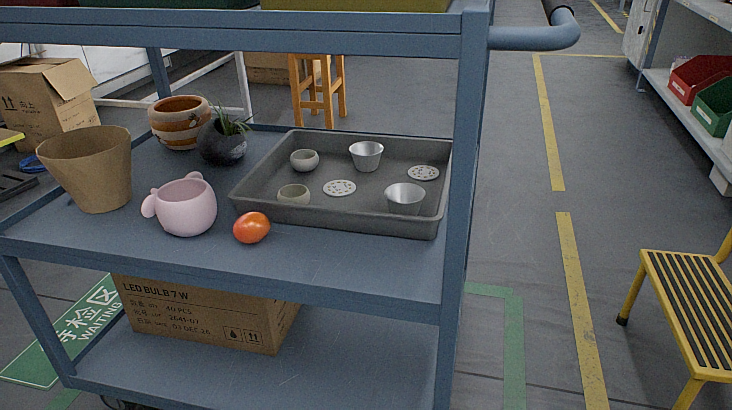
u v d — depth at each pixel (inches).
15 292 33.99
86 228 33.00
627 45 125.32
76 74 89.05
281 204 31.26
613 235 63.80
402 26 17.95
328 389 37.71
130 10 20.41
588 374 44.97
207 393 37.71
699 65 95.72
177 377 39.11
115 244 31.27
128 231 32.54
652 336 48.74
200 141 39.39
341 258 29.33
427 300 25.96
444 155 39.52
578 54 141.72
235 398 37.25
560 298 53.84
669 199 71.14
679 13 107.09
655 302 52.88
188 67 141.79
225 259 29.57
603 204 70.47
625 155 84.01
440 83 121.88
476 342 48.72
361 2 19.98
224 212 34.28
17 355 48.89
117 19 20.79
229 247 30.63
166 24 20.33
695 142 87.74
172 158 42.26
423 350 40.79
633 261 59.05
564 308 52.48
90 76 91.80
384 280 27.46
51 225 33.46
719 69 95.27
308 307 45.65
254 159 41.62
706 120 80.02
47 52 99.94
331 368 39.45
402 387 37.68
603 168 80.10
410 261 28.89
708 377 33.80
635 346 47.70
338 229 31.71
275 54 120.08
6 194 76.48
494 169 80.90
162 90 46.62
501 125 97.19
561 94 112.17
